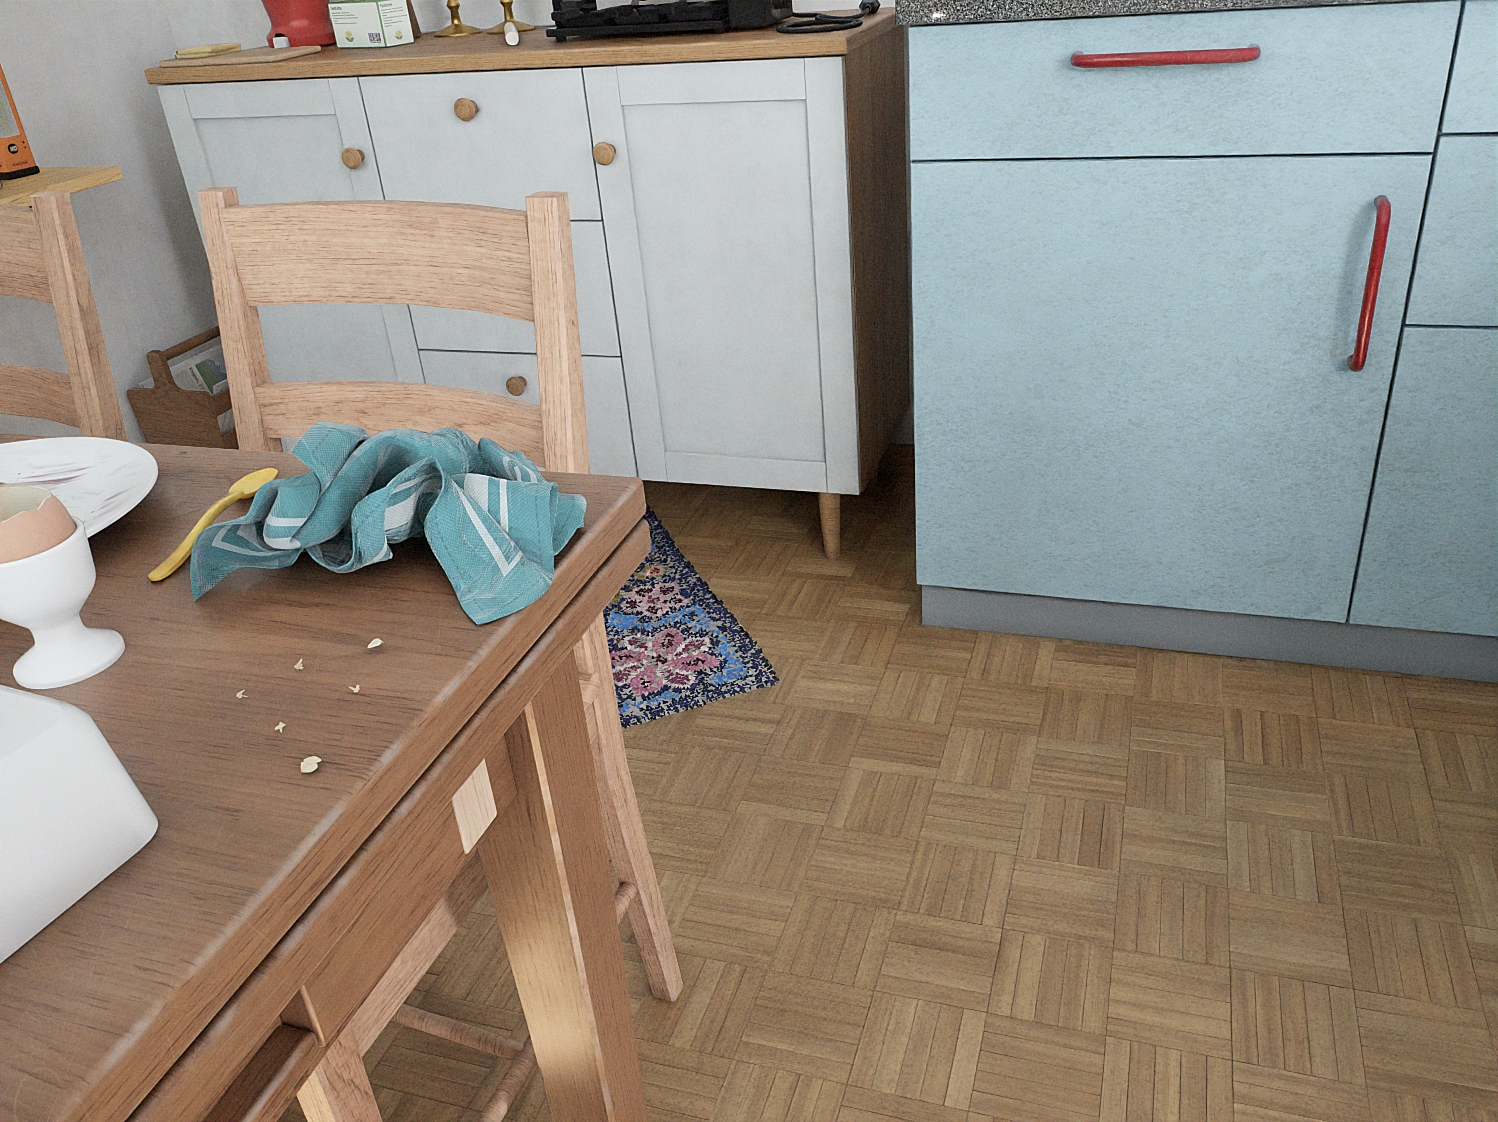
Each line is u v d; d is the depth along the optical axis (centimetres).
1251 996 124.5
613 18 184.4
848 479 199.2
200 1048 38.6
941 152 150.9
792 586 205.7
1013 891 139.9
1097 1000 125.5
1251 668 175.0
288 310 218.2
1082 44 140.3
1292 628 172.8
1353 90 134.3
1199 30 136.0
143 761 47.7
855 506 230.8
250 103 199.2
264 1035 50.2
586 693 101.2
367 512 56.9
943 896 140.0
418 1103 120.6
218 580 60.3
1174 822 148.0
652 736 171.3
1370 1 131.6
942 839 148.4
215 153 206.8
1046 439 165.0
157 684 52.7
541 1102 119.6
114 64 232.8
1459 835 142.5
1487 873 137.0
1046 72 142.9
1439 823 144.6
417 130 192.3
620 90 179.2
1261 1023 121.5
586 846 74.9
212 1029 39.2
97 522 64.3
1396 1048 117.9
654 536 225.4
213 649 54.9
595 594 63.5
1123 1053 119.7
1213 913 134.7
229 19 240.2
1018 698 172.8
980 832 149.0
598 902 77.5
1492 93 130.5
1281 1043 119.3
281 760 47.1
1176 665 177.1
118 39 233.2
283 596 58.9
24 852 39.1
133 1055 35.7
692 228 187.1
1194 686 172.2
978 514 173.6
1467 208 136.5
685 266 190.5
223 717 50.0
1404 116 134.0
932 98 148.2
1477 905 132.9
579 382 95.5
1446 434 148.9
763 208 182.1
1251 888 137.6
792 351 192.0
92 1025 36.1
